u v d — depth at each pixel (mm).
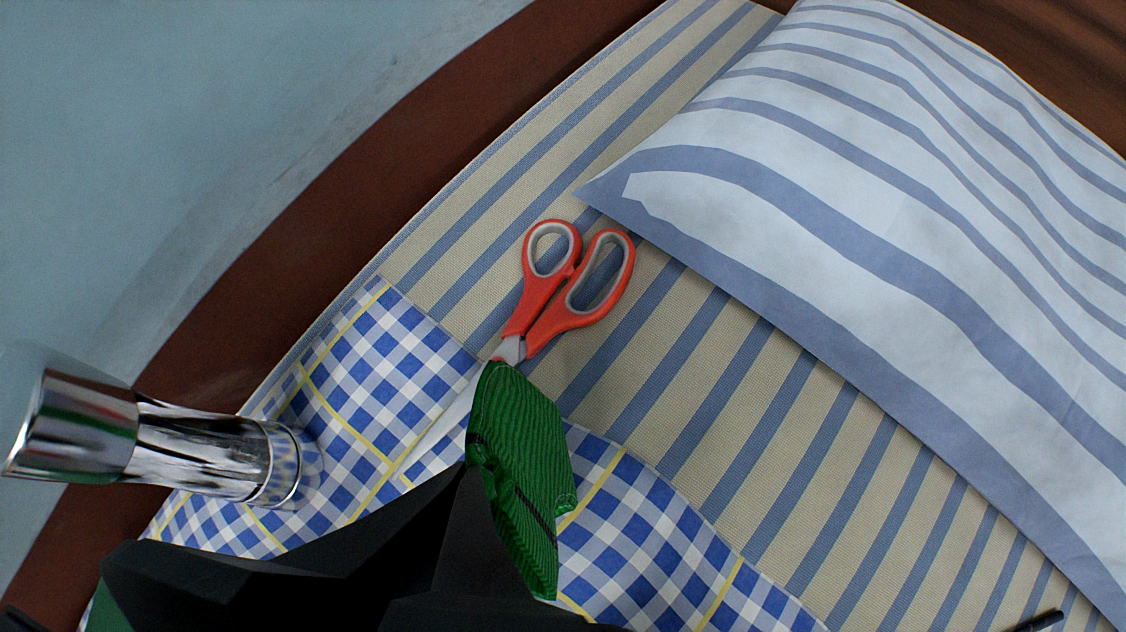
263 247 315
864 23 253
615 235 298
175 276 260
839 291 199
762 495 236
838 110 221
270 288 343
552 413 231
